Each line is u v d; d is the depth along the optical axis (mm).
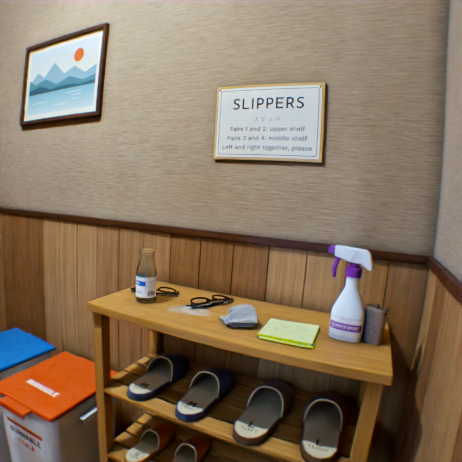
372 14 784
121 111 1150
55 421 856
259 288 976
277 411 807
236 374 1017
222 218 1017
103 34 1143
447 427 440
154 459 907
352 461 606
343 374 594
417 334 798
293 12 871
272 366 976
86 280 1272
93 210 1237
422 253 789
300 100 880
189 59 1022
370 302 846
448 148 690
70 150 1271
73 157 1266
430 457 492
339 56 833
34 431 881
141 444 941
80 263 1279
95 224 1228
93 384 1026
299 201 915
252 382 973
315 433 718
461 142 581
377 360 615
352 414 815
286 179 926
